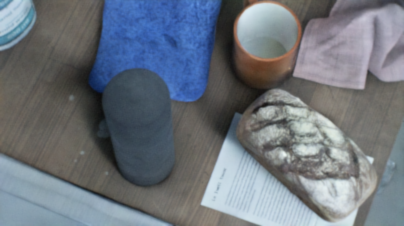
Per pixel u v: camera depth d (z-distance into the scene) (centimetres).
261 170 120.0
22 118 122.1
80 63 125.0
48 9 127.7
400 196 212.6
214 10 126.4
